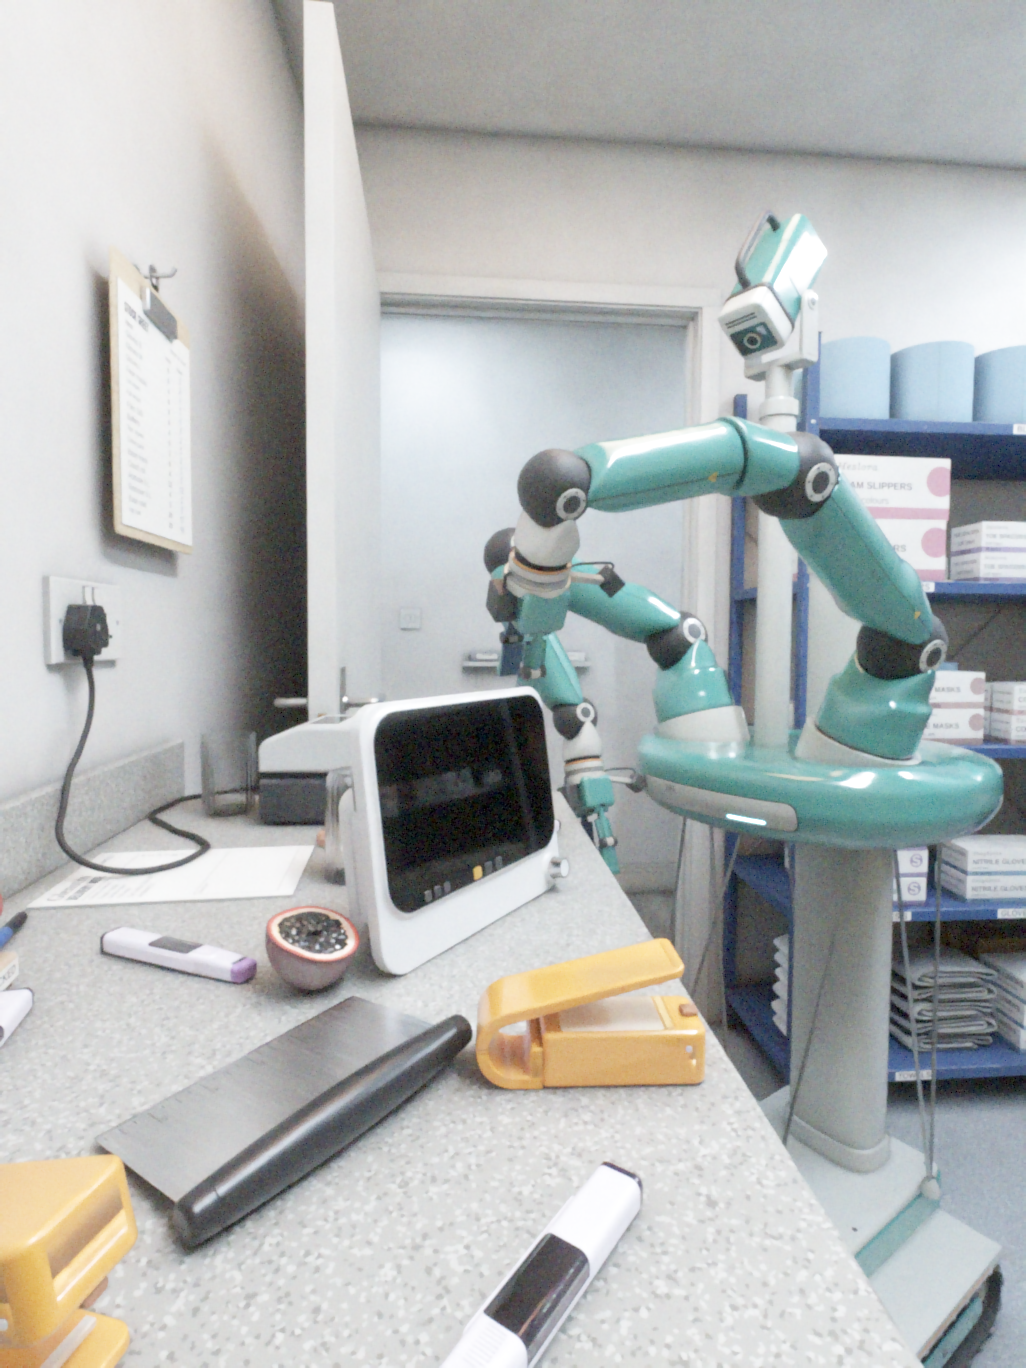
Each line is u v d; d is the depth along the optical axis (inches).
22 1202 8.53
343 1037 15.37
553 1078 14.34
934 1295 42.31
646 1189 11.78
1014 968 72.00
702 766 41.67
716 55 66.31
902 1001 70.95
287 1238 10.78
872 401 64.63
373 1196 11.60
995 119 74.20
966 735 66.99
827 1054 49.97
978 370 68.25
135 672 35.77
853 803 36.74
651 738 48.37
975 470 78.47
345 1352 9.08
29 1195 8.64
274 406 62.09
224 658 49.19
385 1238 10.79
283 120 64.92
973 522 83.58
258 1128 12.57
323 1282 10.05
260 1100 13.37
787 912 66.82
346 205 47.61
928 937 85.55
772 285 40.85
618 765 125.64
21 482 26.46
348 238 48.71
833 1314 9.63
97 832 30.50
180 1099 13.58
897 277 81.44
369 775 18.71
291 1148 11.63
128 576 34.98
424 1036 14.45
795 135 76.80
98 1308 9.65
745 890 83.33
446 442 120.51
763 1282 10.10
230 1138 12.36
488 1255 10.51
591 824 44.95
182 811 36.66
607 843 42.31
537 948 20.84
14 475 26.05
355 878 20.36
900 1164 49.34
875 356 64.49
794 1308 9.71
